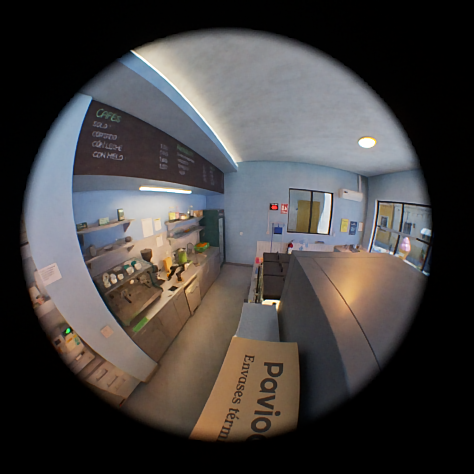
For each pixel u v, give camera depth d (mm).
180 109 702
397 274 114
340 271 239
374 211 1859
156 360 891
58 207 240
